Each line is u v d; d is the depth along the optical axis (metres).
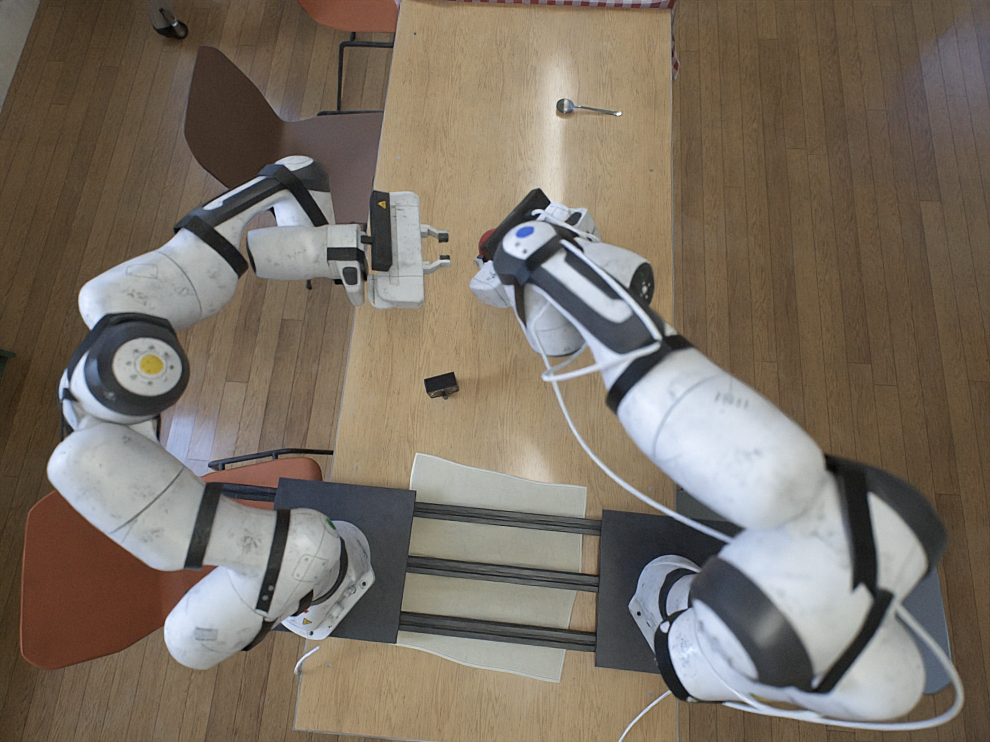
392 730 1.006
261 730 1.648
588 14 1.415
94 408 0.600
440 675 1.027
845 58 2.222
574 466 1.121
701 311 1.958
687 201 2.072
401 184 1.299
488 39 1.402
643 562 1.036
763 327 1.938
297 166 0.830
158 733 1.653
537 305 0.618
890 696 0.417
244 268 0.772
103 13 2.369
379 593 1.033
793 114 2.160
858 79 2.195
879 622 0.393
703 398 0.441
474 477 1.118
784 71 2.213
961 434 1.827
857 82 2.192
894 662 0.422
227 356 1.955
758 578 0.404
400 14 1.429
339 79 1.942
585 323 0.511
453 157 1.315
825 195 2.066
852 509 0.405
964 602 1.695
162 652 1.710
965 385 1.869
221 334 1.977
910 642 0.435
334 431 1.877
